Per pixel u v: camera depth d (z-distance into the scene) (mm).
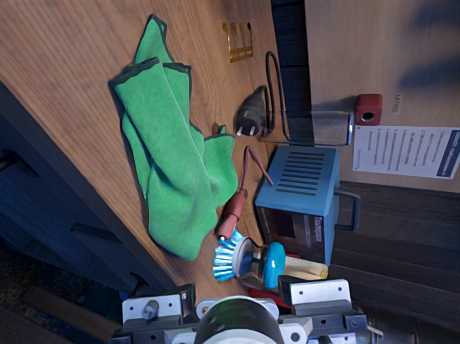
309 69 583
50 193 290
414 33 470
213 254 399
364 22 485
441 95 523
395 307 1242
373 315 929
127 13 225
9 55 155
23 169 260
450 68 487
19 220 561
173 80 259
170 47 276
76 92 192
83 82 196
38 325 727
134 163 247
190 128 315
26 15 161
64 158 196
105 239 347
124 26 223
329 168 521
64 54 182
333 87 590
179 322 201
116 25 216
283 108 629
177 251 283
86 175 206
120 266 406
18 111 172
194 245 297
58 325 1057
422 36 469
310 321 194
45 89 174
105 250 373
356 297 1314
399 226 869
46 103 175
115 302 1299
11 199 545
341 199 882
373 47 508
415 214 810
